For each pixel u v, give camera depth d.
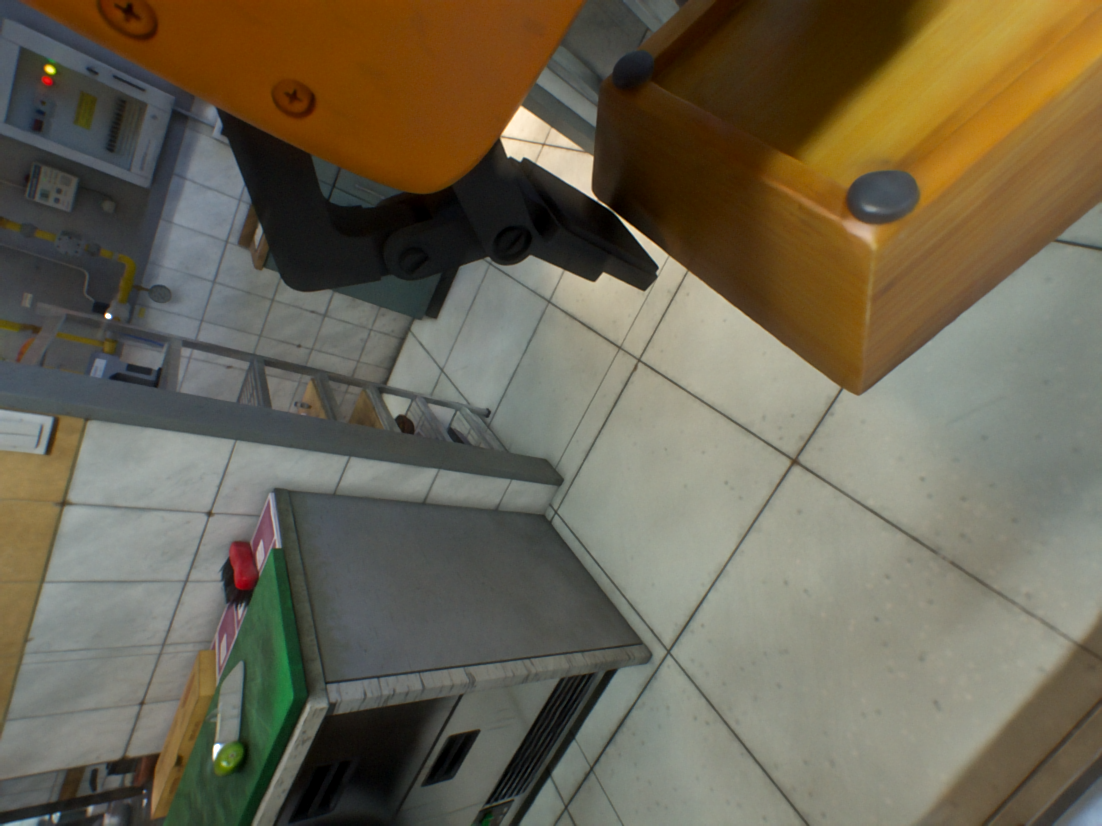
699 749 1.251
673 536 1.435
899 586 1.022
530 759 1.396
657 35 0.123
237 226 2.503
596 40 1.198
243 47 0.066
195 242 2.451
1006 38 0.094
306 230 0.103
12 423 0.976
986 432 0.972
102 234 2.276
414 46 0.073
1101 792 0.178
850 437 1.148
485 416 2.274
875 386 1.132
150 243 2.372
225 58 0.066
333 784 1.033
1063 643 0.840
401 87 0.076
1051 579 0.866
